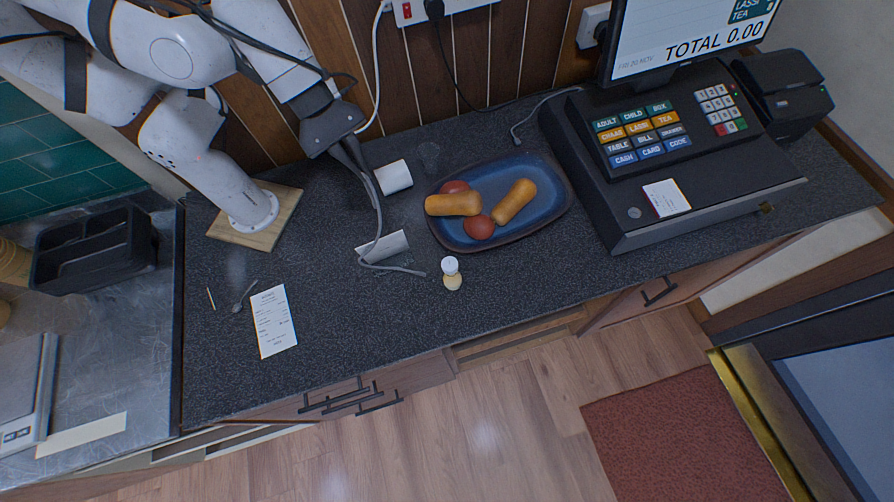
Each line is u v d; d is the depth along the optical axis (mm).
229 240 894
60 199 903
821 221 818
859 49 828
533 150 911
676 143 772
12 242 864
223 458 1534
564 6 854
